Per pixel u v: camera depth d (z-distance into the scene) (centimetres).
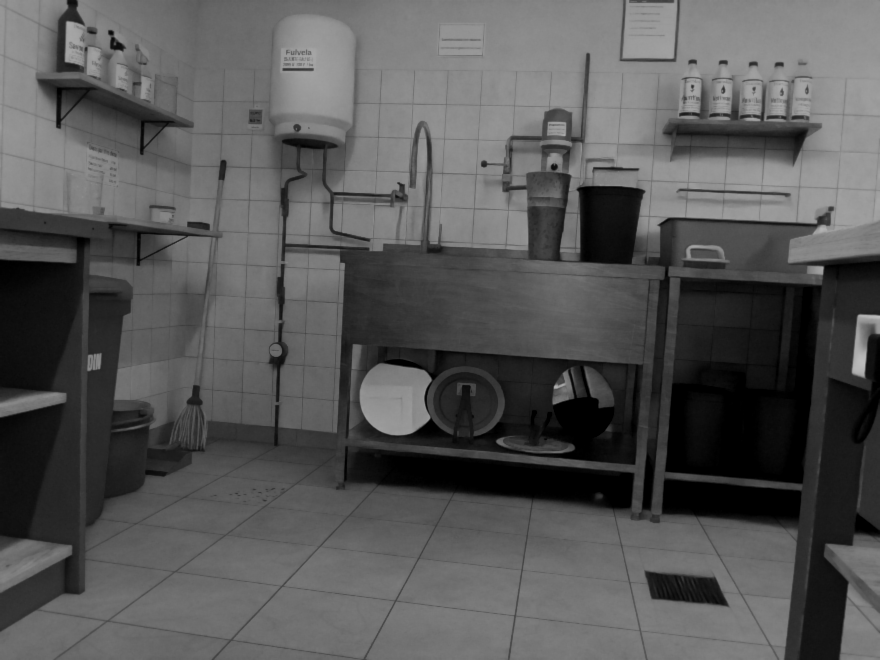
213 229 335.9
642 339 254.1
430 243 328.2
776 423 257.8
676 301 252.5
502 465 329.1
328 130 303.2
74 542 175.3
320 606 178.6
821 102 298.3
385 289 267.5
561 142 303.2
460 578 200.7
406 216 329.3
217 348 347.8
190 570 195.1
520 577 203.9
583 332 257.1
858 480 103.7
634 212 264.7
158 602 175.1
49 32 243.8
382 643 162.1
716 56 304.0
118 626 161.9
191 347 349.9
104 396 219.9
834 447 103.9
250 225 341.2
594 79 312.3
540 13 314.4
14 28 228.1
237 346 346.1
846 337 97.9
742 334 309.3
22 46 232.2
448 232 326.6
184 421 322.5
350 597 184.7
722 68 293.0
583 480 311.6
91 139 270.3
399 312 267.2
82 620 163.5
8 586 154.5
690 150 308.0
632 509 259.9
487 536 235.6
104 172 279.4
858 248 85.2
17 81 231.3
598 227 264.3
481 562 213.2
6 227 139.8
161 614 169.1
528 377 325.1
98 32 269.3
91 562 195.9
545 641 167.2
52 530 176.0
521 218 321.1
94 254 277.2
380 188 330.2
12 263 173.1
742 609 189.6
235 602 177.8
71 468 174.1
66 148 257.0
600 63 311.7
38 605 167.3
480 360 328.0
